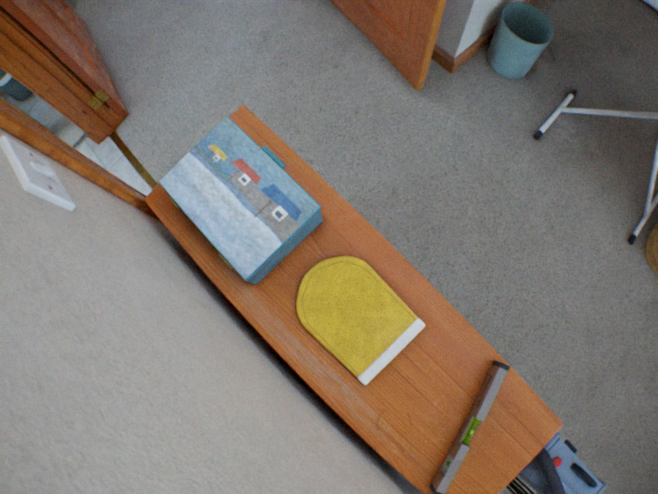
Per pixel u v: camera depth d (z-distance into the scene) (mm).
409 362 642
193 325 506
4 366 165
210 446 293
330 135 1666
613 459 1374
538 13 1417
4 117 369
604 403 1420
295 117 1688
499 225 1568
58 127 1748
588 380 1443
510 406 619
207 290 731
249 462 322
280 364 741
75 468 157
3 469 125
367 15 1573
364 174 1631
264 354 703
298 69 1727
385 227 1593
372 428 628
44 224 330
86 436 183
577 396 1436
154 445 233
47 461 145
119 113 1689
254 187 627
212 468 267
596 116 1621
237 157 637
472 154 1621
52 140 468
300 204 619
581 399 1433
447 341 643
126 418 231
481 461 607
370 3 1496
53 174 419
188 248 692
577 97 1641
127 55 1811
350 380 643
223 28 1793
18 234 271
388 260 669
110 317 323
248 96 1718
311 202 618
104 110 1595
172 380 334
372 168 1633
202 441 289
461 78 1680
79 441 175
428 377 636
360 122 1668
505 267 1541
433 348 643
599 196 1561
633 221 1534
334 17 1766
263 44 1761
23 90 1762
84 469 162
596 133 1608
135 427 231
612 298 1489
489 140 1627
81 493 148
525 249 1547
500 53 1547
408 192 1610
